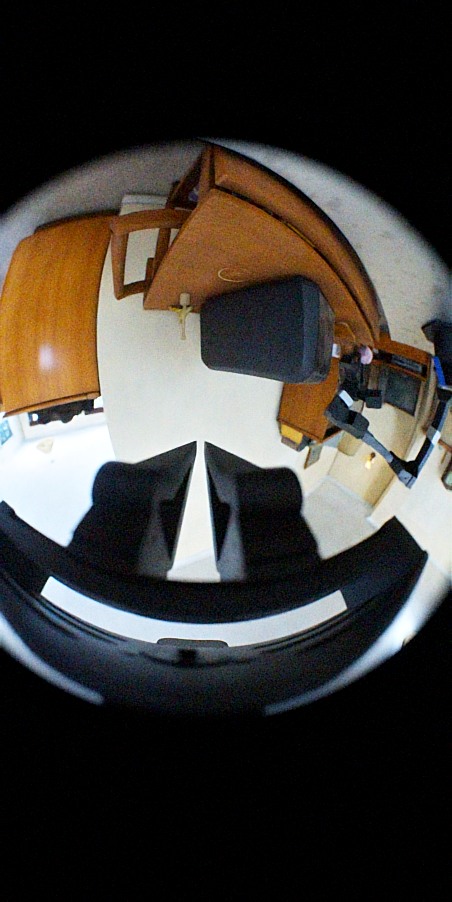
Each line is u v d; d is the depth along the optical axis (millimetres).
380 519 1007
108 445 3063
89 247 208
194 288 232
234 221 53
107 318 360
